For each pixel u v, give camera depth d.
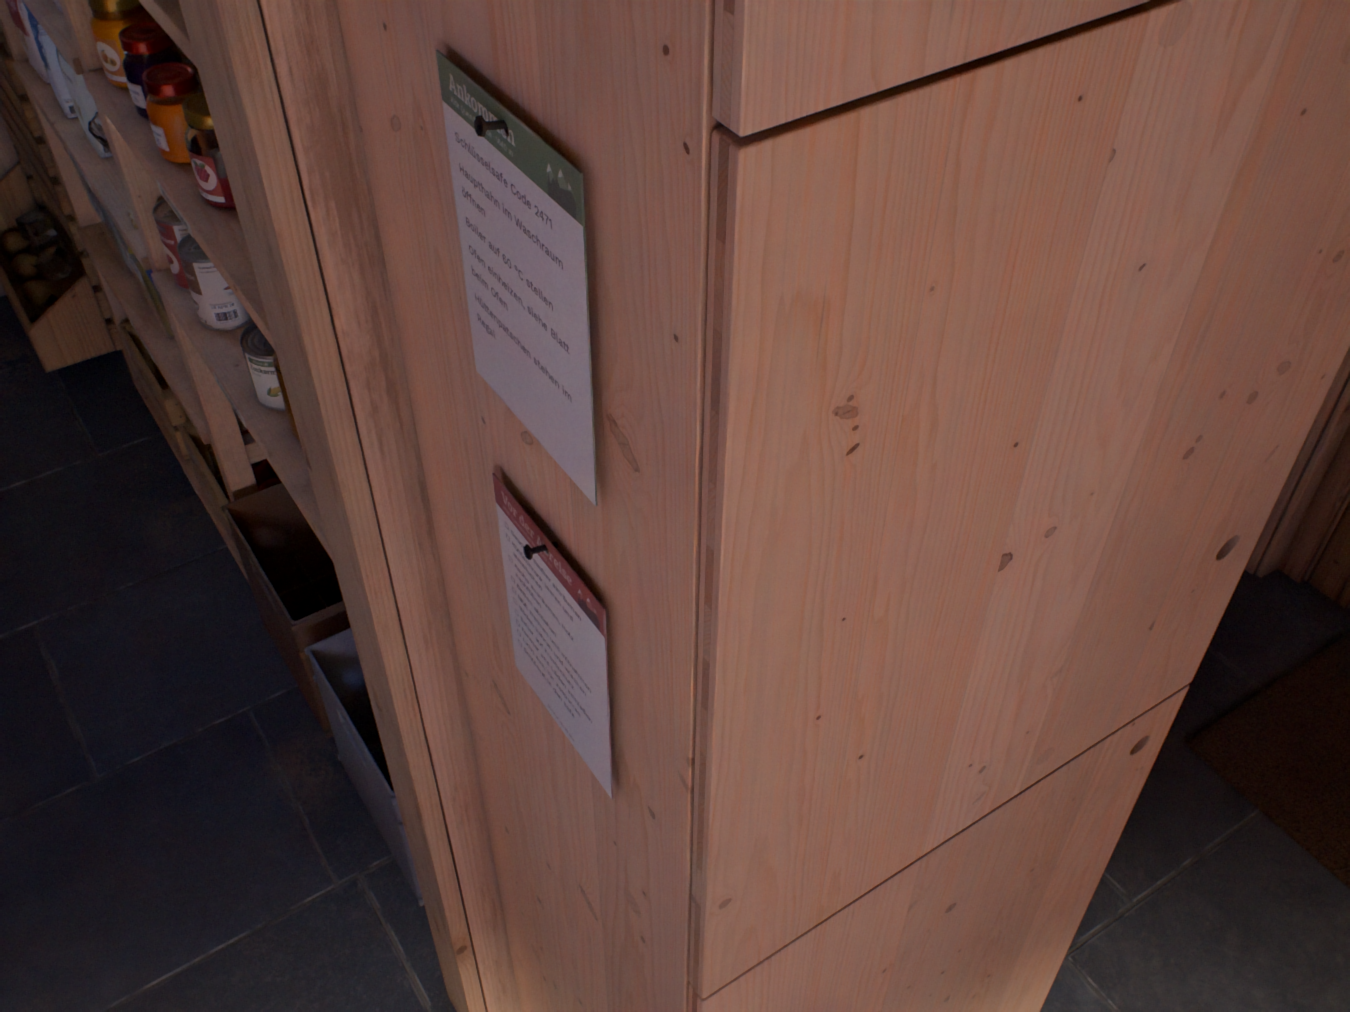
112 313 2.618
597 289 0.628
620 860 1.014
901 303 0.590
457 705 1.288
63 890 1.968
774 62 0.460
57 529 2.520
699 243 0.525
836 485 0.651
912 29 0.489
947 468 0.705
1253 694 2.253
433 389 0.944
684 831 0.846
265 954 1.895
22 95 2.353
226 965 1.883
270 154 0.827
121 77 1.528
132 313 2.261
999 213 0.591
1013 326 0.656
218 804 2.077
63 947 1.903
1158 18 0.571
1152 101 0.607
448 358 0.882
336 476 1.024
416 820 1.418
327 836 2.036
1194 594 1.058
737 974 0.986
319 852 2.019
